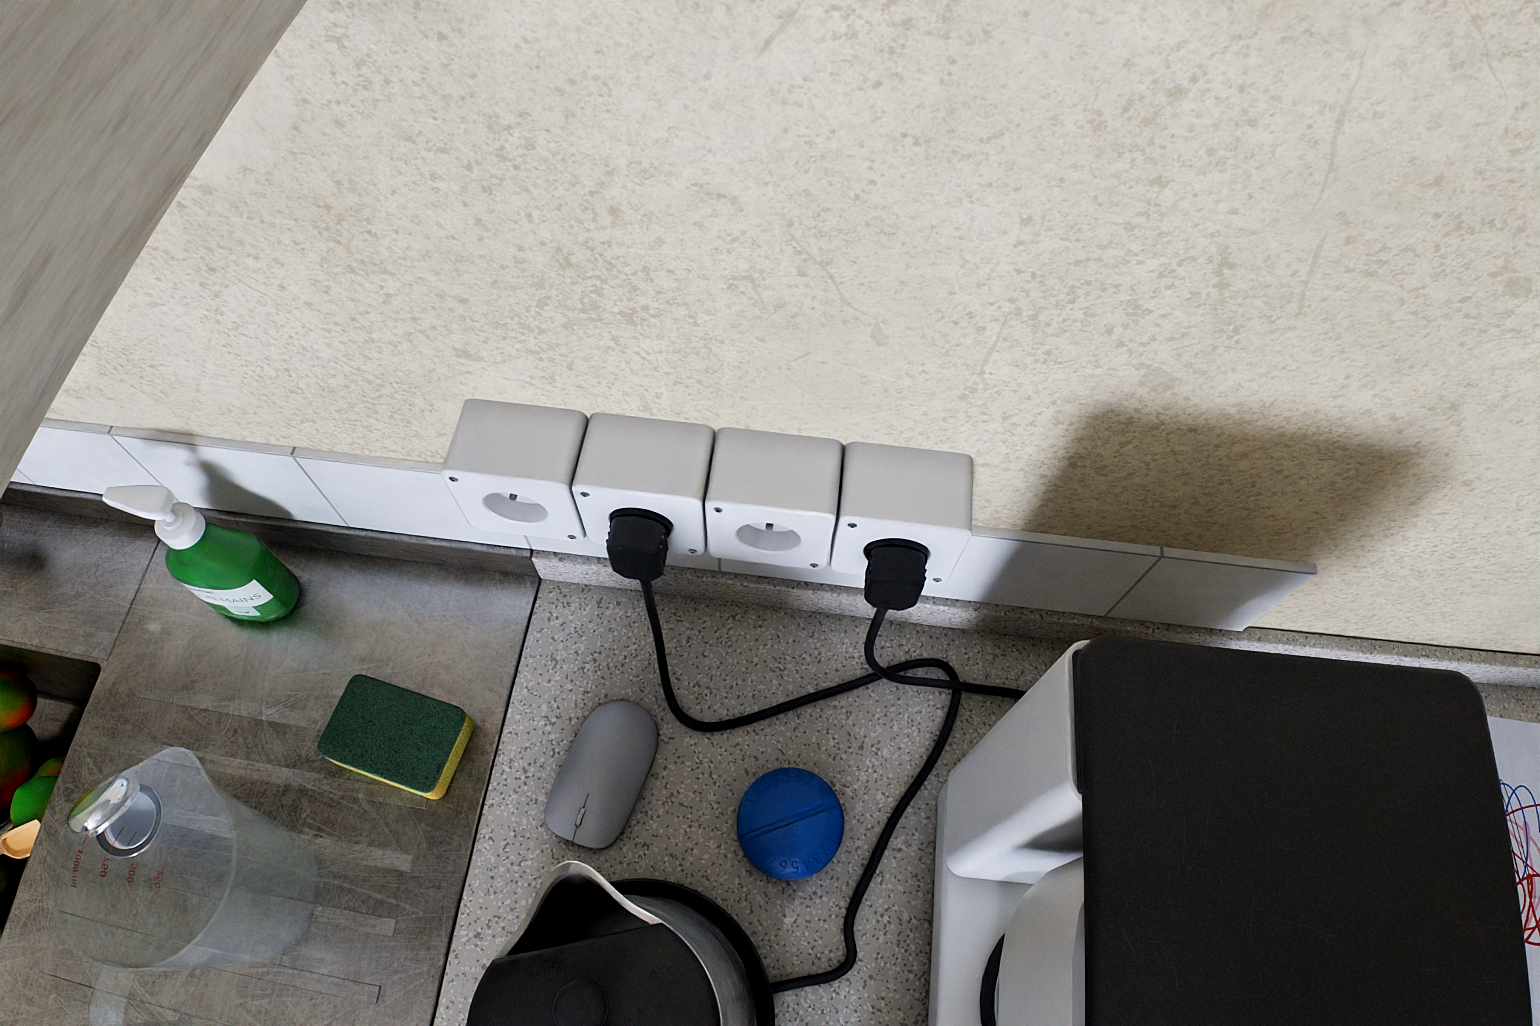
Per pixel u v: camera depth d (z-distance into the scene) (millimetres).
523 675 699
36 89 154
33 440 647
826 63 318
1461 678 374
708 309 443
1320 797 349
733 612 729
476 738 673
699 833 645
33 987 568
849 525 511
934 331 438
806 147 352
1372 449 475
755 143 353
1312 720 365
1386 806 347
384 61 336
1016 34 299
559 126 356
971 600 693
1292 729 363
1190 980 315
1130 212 359
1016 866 528
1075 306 411
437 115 357
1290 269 373
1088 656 378
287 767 657
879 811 655
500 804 650
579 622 721
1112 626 689
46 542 741
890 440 525
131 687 681
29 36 149
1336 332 402
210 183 401
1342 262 365
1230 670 375
